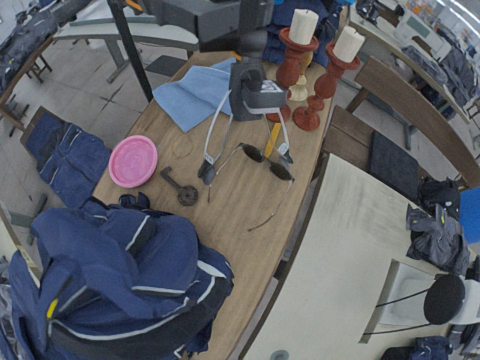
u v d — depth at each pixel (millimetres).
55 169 576
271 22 428
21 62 675
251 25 187
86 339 90
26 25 472
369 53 1087
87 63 1516
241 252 391
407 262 396
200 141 458
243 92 257
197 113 477
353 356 312
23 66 700
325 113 513
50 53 1652
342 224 421
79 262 128
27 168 1111
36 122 774
